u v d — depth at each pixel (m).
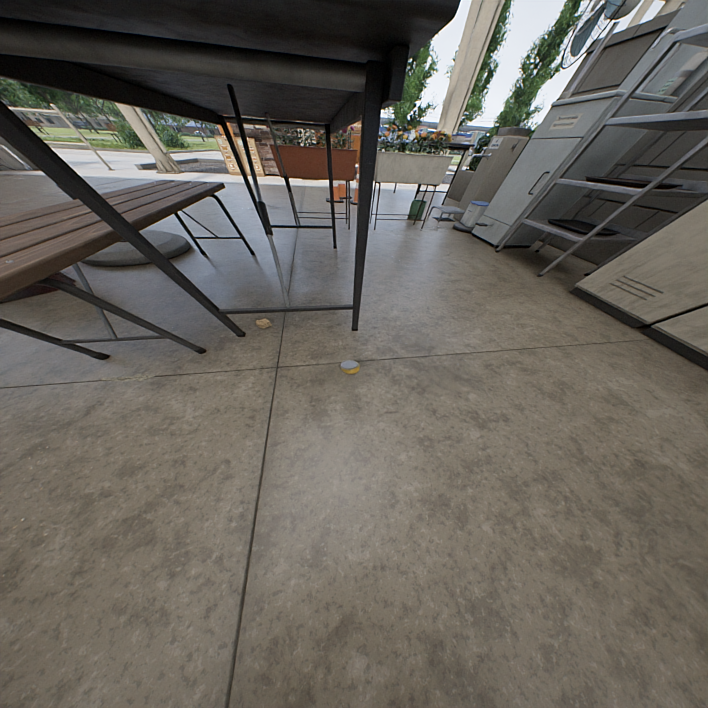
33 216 0.470
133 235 0.350
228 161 3.843
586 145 0.944
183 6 0.156
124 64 0.199
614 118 0.847
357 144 4.863
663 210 1.121
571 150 1.028
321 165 1.309
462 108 3.446
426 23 0.156
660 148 1.103
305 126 0.836
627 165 1.051
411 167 1.374
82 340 0.526
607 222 0.908
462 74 3.087
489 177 1.782
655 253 0.787
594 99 0.921
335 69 0.213
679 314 0.772
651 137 1.127
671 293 0.762
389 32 0.172
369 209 0.353
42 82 0.270
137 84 0.415
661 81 0.925
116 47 0.188
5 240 0.365
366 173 0.302
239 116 0.374
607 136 0.989
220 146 3.659
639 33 1.115
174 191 0.762
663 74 0.917
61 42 0.183
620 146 1.034
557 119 1.068
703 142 0.661
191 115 0.609
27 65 0.257
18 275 0.294
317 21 0.163
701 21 0.816
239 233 1.119
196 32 0.193
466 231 1.843
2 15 0.187
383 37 0.180
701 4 0.812
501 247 1.472
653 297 0.805
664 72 0.914
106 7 0.164
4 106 0.218
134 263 1.066
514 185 1.344
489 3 2.562
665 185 0.856
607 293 0.937
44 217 0.468
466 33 2.944
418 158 1.328
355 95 0.360
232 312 0.590
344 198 2.755
